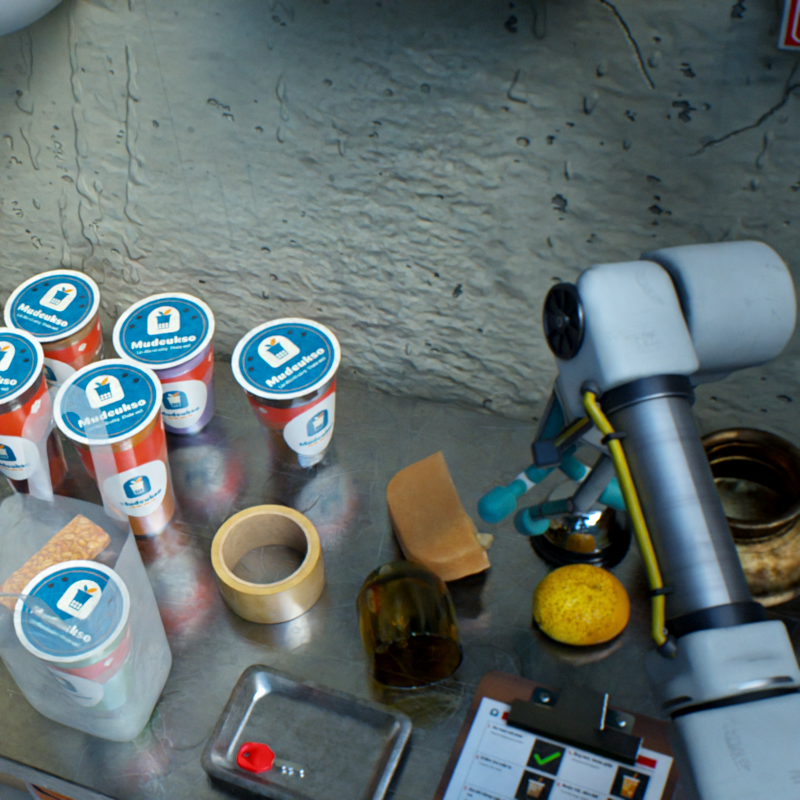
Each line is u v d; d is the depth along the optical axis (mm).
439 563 1150
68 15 1177
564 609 1115
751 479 1135
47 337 1343
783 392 1128
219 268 1343
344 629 1195
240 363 1256
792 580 1032
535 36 981
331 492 1288
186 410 1341
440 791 1079
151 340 1304
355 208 1197
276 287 1326
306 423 1256
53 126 1295
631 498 781
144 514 1282
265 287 1333
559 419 1001
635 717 1074
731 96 944
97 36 1180
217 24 1109
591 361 806
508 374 1268
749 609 742
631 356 789
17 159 1357
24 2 1059
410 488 1210
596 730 1065
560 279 1149
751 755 702
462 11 994
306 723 1145
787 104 929
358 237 1222
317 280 1291
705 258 814
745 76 927
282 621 1215
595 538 1147
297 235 1257
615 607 1109
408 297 1252
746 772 700
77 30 1186
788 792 692
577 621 1109
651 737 1060
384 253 1223
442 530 1166
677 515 766
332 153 1160
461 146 1090
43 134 1310
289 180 1208
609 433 793
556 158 1055
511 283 1179
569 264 1132
